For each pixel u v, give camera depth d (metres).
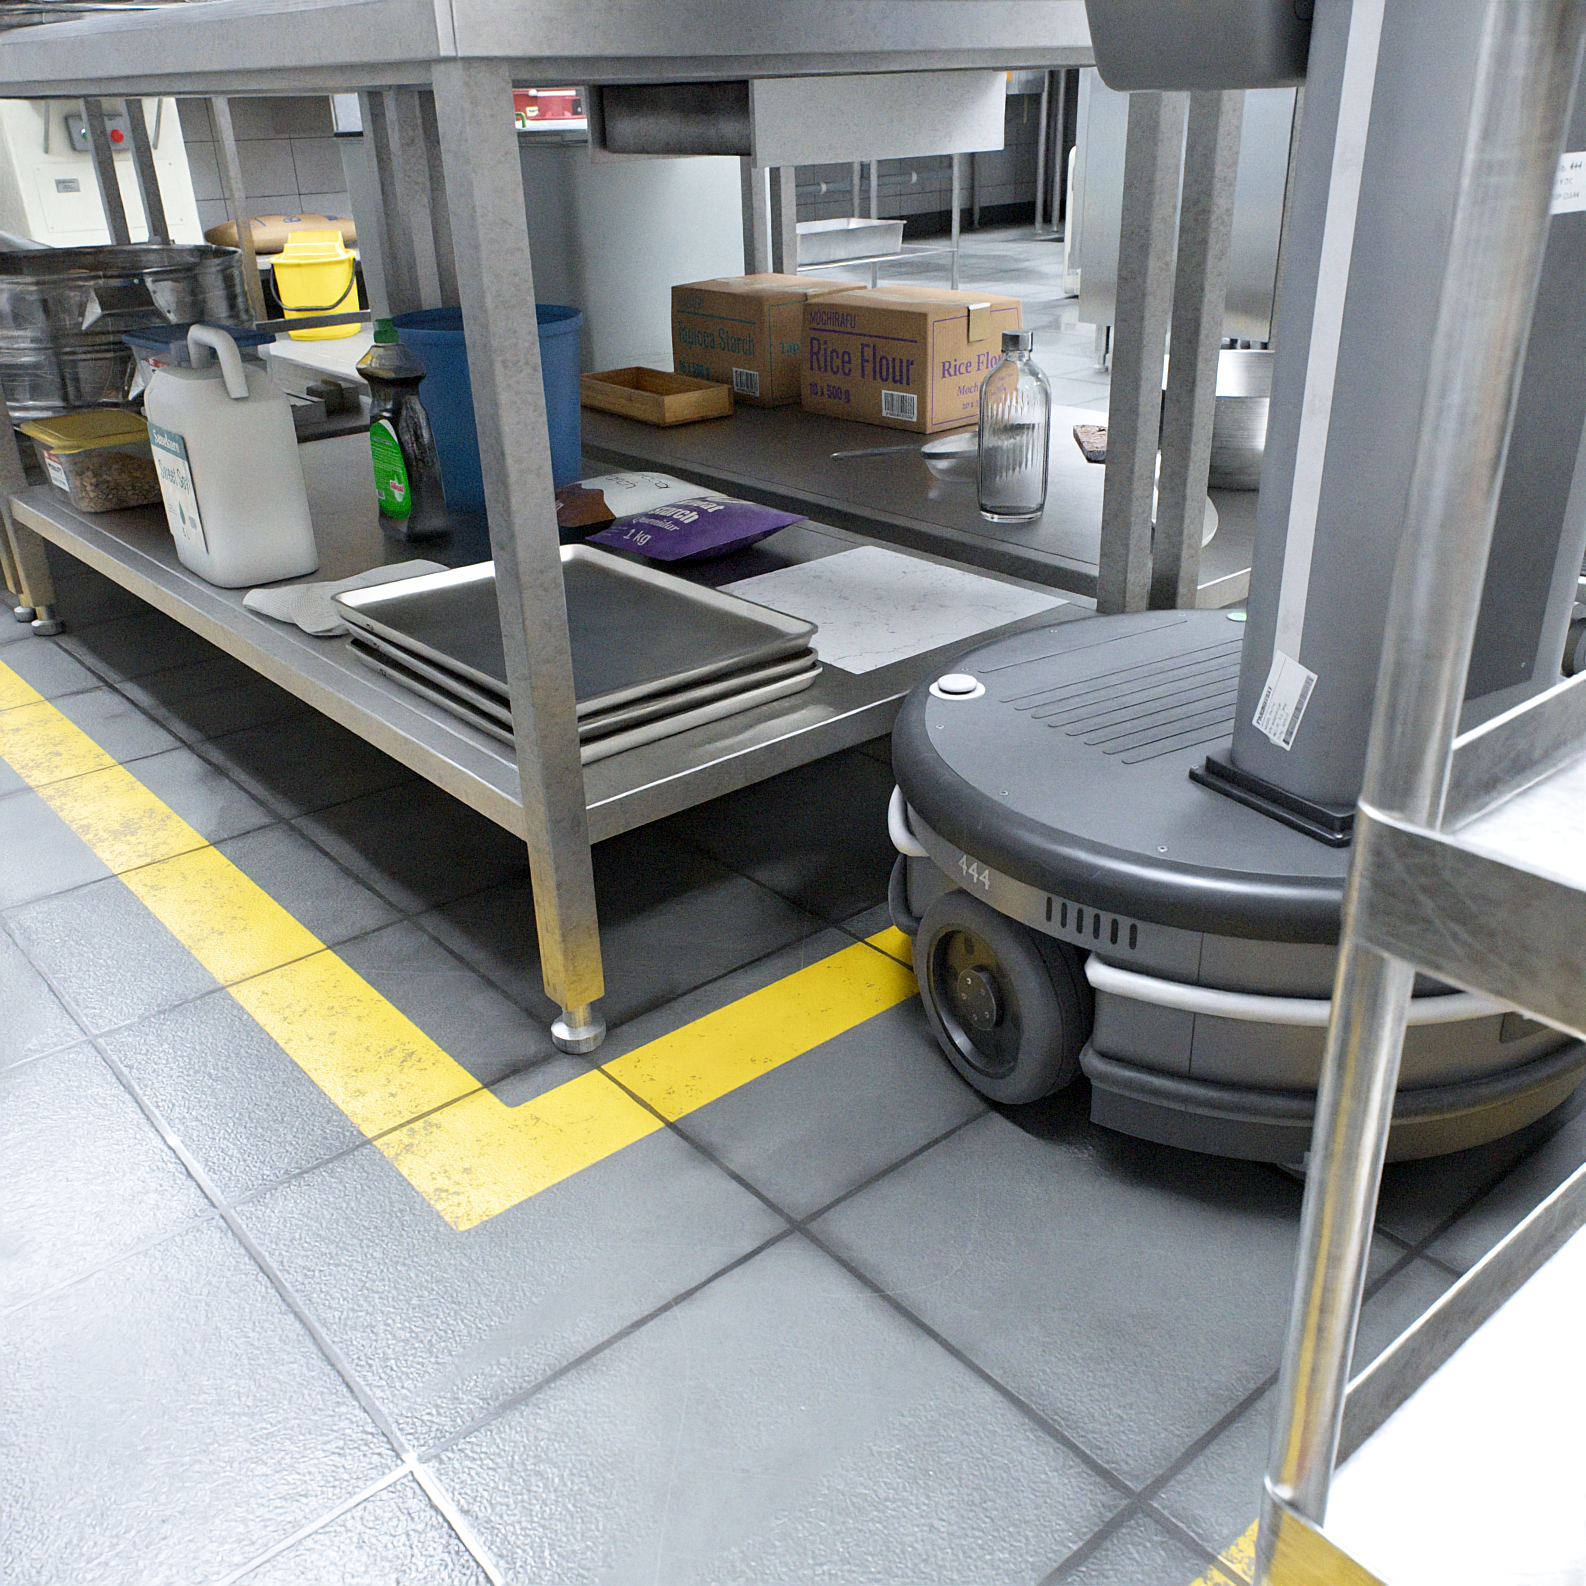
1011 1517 0.847
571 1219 1.079
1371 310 0.892
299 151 5.901
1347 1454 0.675
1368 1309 0.980
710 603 1.513
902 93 2.387
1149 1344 0.957
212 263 2.544
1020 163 8.417
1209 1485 0.862
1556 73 0.393
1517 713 0.559
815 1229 1.061
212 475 1.705
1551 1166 1.101
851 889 1.509
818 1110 1.184
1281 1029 1.005
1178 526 1.595
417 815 1.698
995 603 1.625
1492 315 0.418
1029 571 1.786
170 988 1.381
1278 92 3.467
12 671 2.176
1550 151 0.402
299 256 5.124
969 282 6.050
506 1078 1.236
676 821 1.663
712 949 1.411
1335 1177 0.549
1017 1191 1.091
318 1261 1.050
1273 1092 1.023
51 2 1.425
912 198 7.986
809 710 1.365
